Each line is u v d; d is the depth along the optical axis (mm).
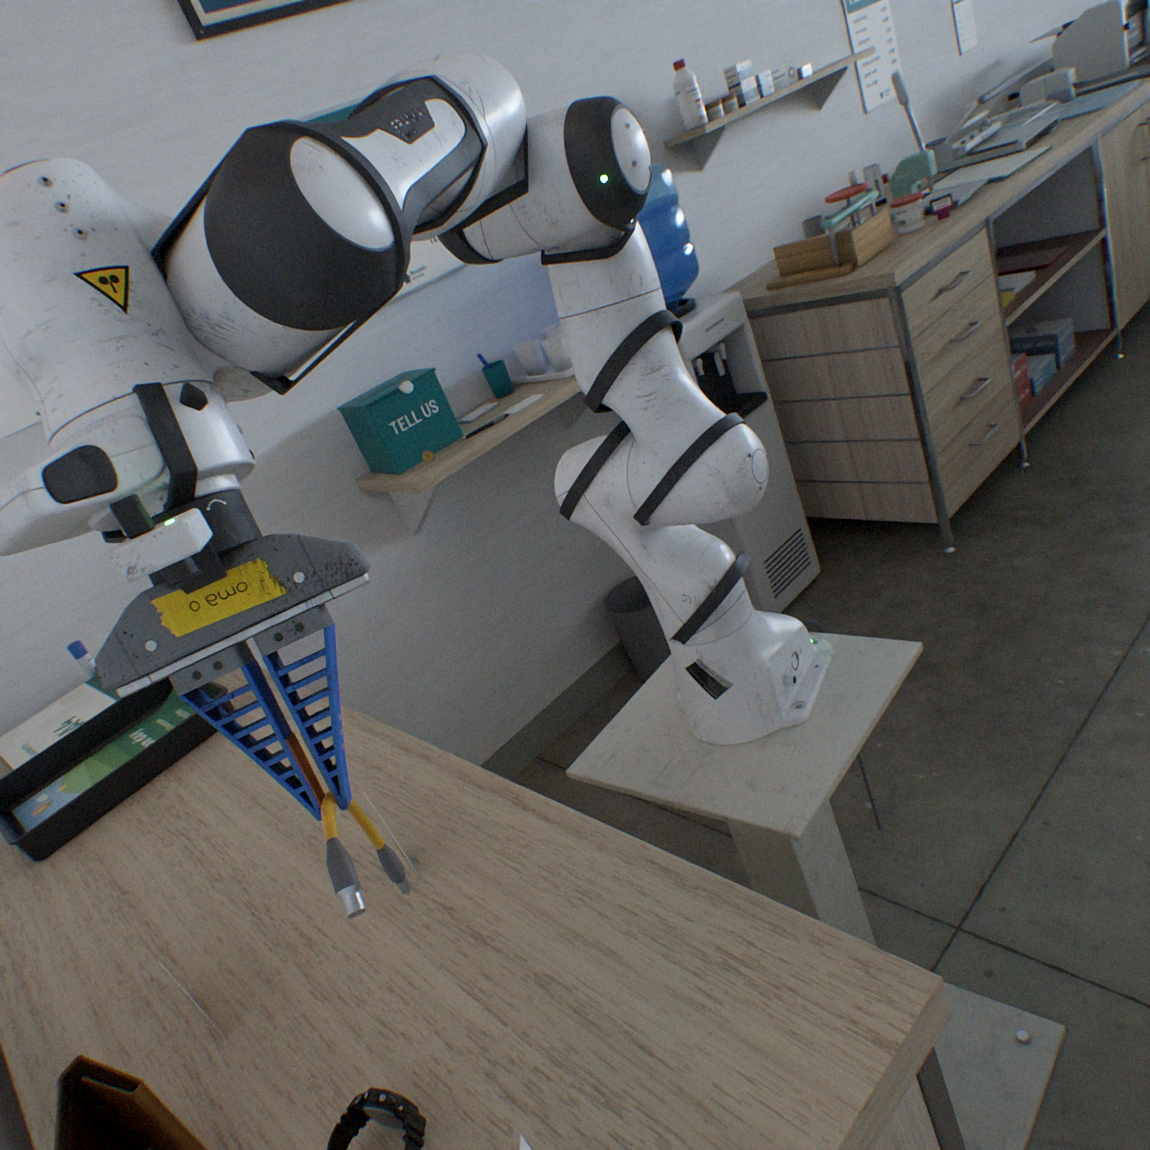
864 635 2550
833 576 2886
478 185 654
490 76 684
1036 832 1776
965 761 2004
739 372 2642
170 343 449
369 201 447
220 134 1888
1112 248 3319
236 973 852
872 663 1098
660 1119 576
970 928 1651
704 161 2804
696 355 2414
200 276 457
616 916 737
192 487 436
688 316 2444
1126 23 3638
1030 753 1954
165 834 1130
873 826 1942
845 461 2834
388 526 2243
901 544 2900
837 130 3276
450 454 2036
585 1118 596
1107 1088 1345
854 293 2468
